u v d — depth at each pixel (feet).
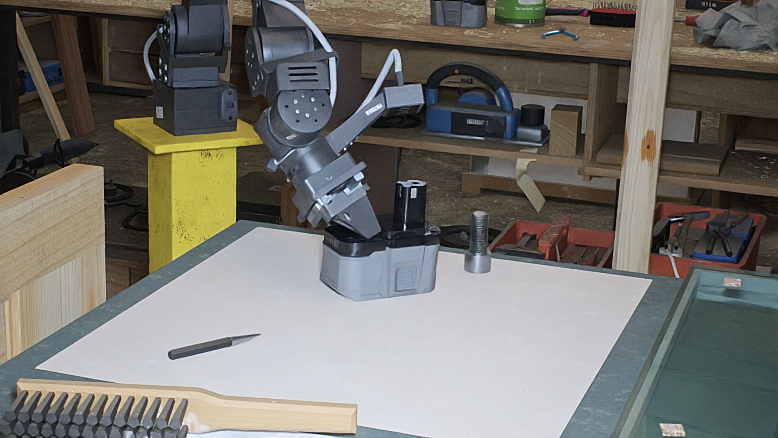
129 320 4.930
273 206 12.586
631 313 5.150
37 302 6.170
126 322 4.911
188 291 5.223
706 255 10.789
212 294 5.201
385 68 5.426
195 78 7.063
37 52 21.731
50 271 6.237
